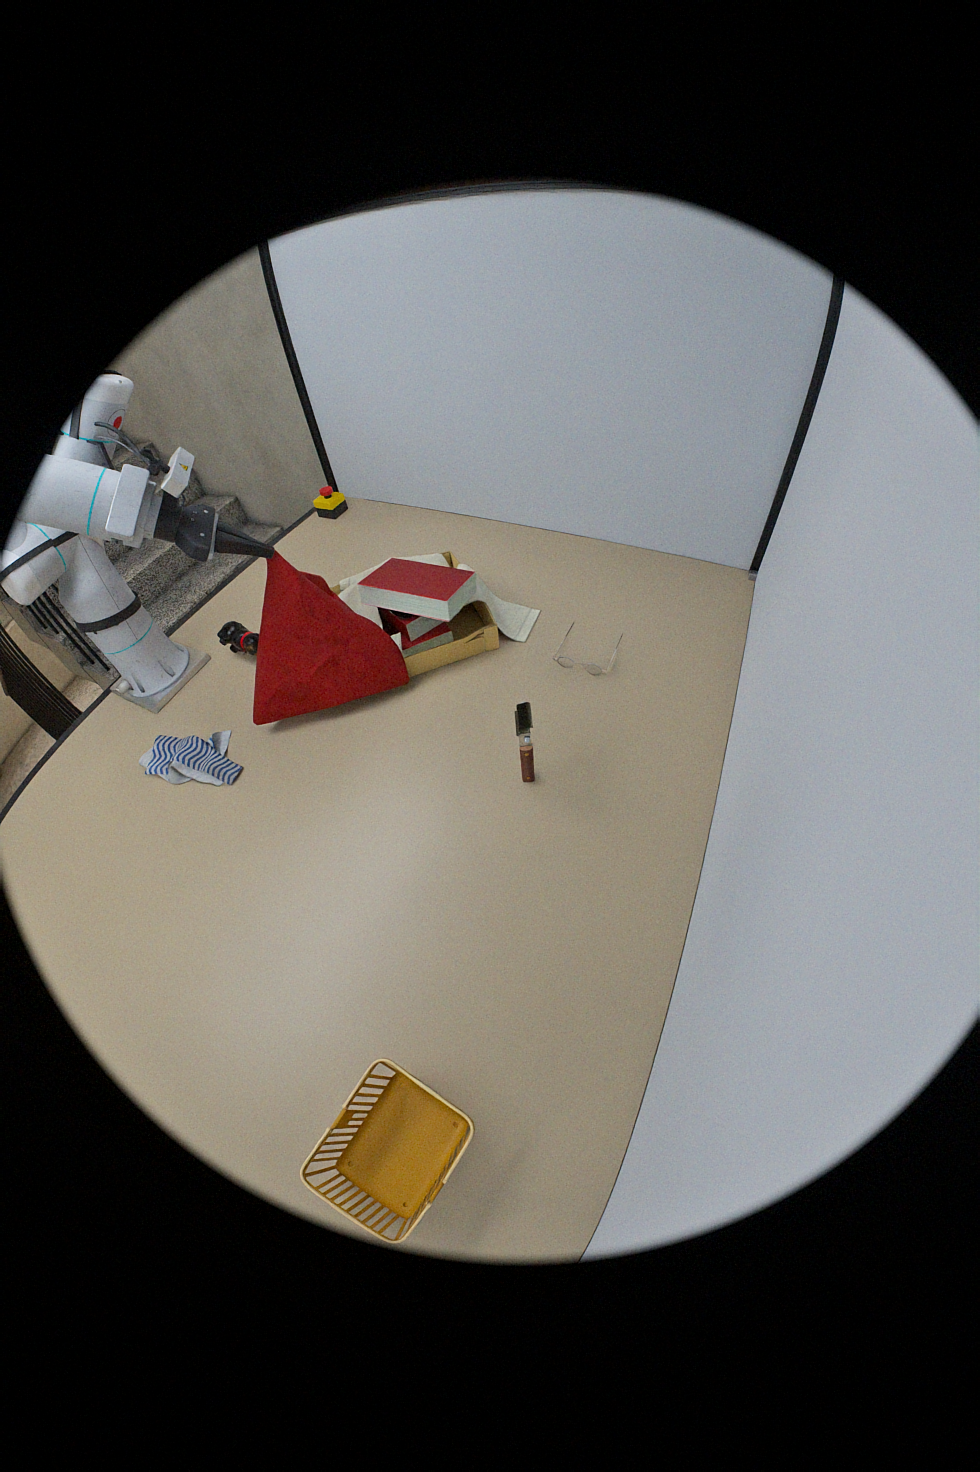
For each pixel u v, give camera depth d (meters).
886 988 0.177
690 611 1.061
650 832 0.748
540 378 0.991
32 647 3.856
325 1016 0.604
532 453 1.138
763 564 1.050
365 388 1.158
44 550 0.662
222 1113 0.524
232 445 2.253
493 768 0.833
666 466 1.036
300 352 1.133
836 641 0.394
